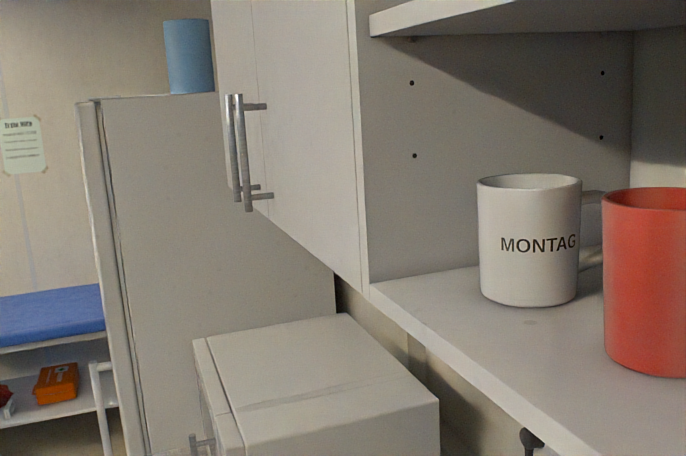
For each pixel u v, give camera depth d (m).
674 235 0.328
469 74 0.558
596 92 0.608
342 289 1.917
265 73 0.852
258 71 0.893
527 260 0.466
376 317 1.529
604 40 0.600
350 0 0.517
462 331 0.442
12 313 3.037
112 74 3.371
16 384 3.322
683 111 0.567
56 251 3.443
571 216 0.463
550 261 0.464
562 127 0.602
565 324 0.442
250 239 1.672
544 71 0.583
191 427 1.715
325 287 1.771
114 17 3.320
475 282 0.547
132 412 1.652
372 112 0.534
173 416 1.692
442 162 0.565
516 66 0.572
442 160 0.565
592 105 0.609
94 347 3.611
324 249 0.686
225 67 1.166
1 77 3.190
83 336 2.952
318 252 0.710
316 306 1.773
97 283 3.470
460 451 1.220
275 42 0.778
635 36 0.609
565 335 0.424
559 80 0.591
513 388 0.356
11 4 3.143
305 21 0.645
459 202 0.579
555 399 0.340
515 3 0.336
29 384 3.315
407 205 0.561
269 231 1.685
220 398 1.063
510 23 0.459
